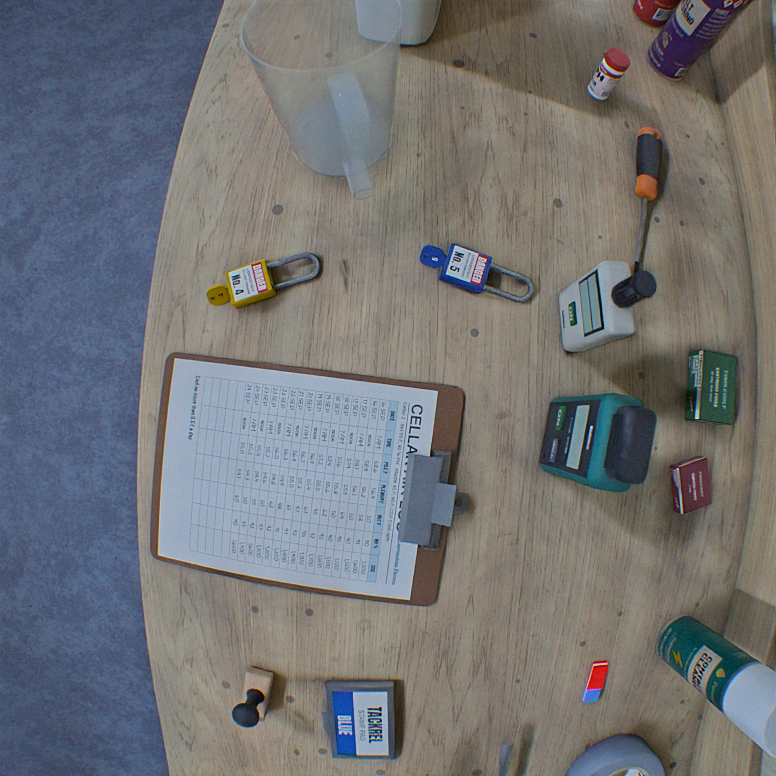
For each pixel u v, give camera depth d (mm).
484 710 487
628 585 492
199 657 488
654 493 496
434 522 475
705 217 508
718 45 498
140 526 494
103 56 1446
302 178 507
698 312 503
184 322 501
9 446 1390
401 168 508
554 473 452
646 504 496
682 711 485
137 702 1359
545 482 496
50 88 1442
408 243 505
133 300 1409
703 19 405
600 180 509
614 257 505
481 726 486
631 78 515
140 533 493
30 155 1430
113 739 1352
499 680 488
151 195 1421
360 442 493
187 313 502
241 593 492
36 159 1430
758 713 293
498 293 497
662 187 509
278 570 488
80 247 1415
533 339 502
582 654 489
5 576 1373
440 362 500
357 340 501
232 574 489
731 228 508
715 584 492
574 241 506
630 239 506
